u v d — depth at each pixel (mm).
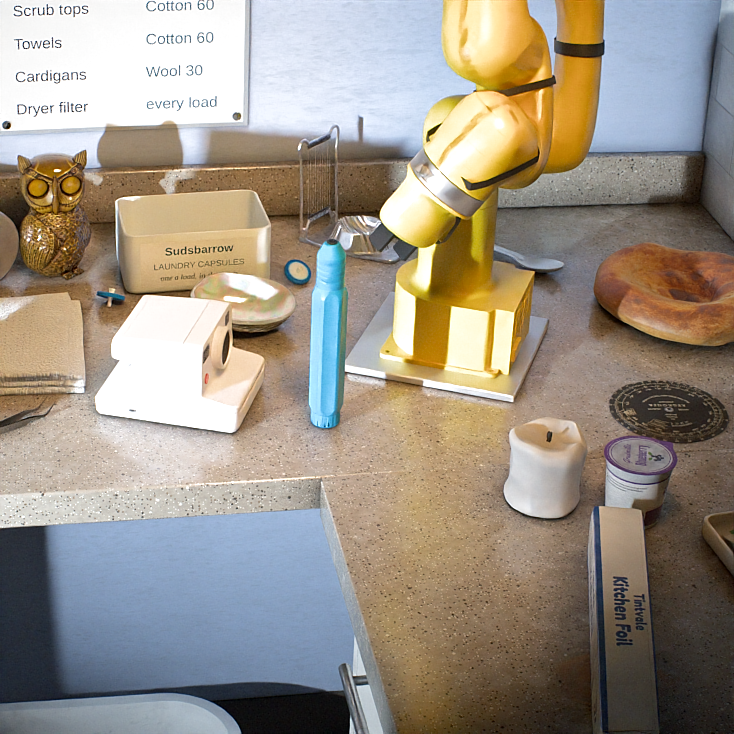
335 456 1647
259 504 1616
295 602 2465
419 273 1794
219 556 2400
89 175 2061
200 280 1937
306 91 2082
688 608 1452
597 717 1270
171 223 2017
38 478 1588
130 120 2053
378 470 1628
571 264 2052
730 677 1369
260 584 2438
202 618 2449
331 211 2147
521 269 1840
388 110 2114
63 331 1798
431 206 1561
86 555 2358
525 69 1572
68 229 1927
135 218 2003
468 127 1529
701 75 2169
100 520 1592
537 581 1480
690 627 1428
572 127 1692
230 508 1613
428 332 1780
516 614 1437
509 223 2151
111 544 2357
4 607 2377
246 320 1827
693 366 1839
